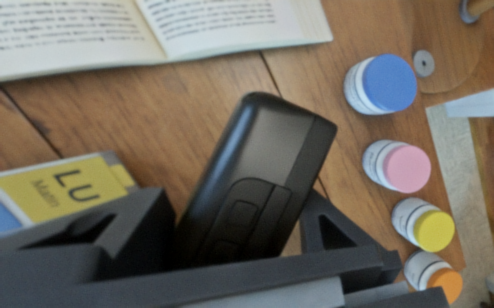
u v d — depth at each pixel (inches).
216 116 8.48
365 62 8.88
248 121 3.63
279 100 3.87
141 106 7.56
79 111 6.98
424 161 10.05
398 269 4.33
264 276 2.58
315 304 2.70
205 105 8.28
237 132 3.59
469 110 41.44
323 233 4.69
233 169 3.58
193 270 2.38
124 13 6.61
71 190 6.55
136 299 2.12
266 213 3.85
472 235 56.52
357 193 11.53
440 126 46.45
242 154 3.61
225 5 7.17
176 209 8.43
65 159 7.03
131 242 2.73
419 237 10.67
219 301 2.40
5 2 5.56
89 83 6.97
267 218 3.88
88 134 7.14
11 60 5.78
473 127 50.36
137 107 7.52
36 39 5.85
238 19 7.37
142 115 7.61
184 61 7.83
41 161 6.82
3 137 6.44
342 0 9.69
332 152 10.62
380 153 9.91
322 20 9.35
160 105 7.76
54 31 5.93
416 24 21.87
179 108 7.98
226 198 3.54
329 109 10.23
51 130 6.80
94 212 2.92
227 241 3.69
